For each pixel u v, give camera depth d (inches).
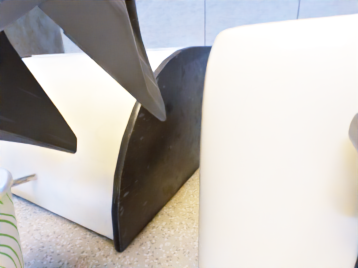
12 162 11.54
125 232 8.57
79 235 9.55
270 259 4.11
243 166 3.89
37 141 5.08
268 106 3.43
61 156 9.70
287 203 3.66
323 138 3.18
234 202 4.19
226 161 4.12
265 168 3.68
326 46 3.02
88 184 8.94
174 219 10.21
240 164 3.92
